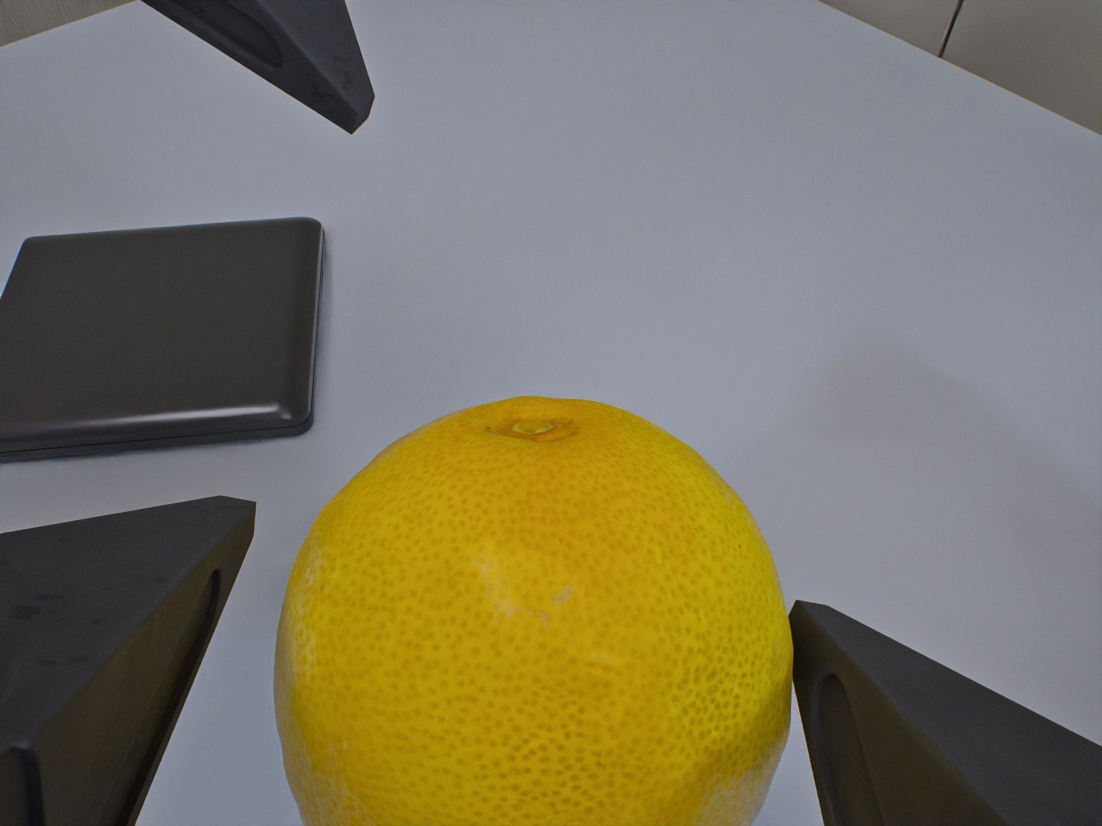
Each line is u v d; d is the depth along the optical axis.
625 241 0.480
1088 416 0.406
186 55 0.598
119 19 0.629
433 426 0.094
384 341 0.430
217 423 0.378
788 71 0.593
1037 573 0.354
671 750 0.077
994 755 0.073
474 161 0.524
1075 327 0.443
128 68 0.587
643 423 0.096
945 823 0.069
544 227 0.486
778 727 0.089
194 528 0.085
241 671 0.324
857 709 0.086
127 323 0.411
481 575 0.077
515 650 0.075
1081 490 0.380
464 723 0.075
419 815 0.078
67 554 0.073
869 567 0.355
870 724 0.083
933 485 0.380
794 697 0.320
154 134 0.539
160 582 0.072
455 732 0.075
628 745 0.076
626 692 0.075
